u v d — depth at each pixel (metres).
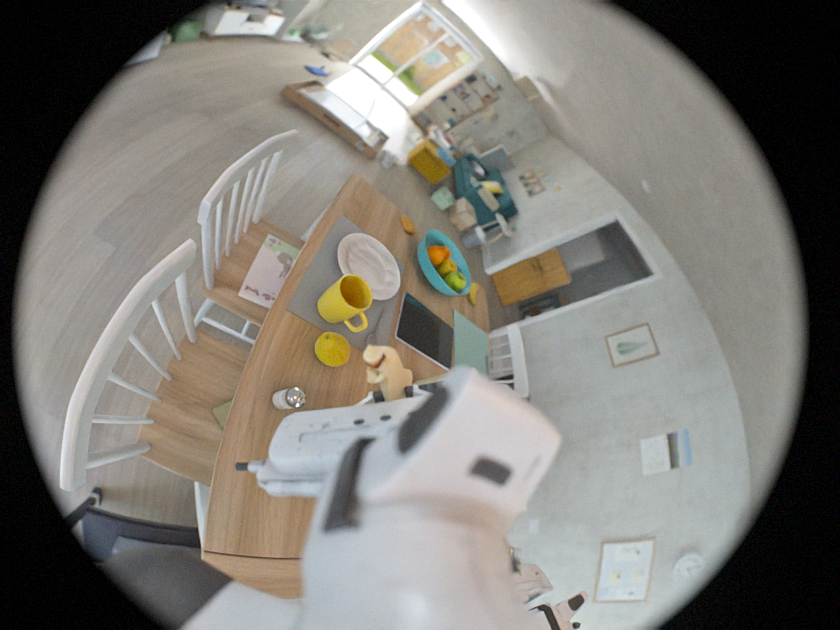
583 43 0.719
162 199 0.783
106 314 0.545
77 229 0.422
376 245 0.696
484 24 1.710
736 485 0.564
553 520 1.519
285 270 0.789
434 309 0.845
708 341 1.184
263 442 0.349
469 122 4.202
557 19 0.659
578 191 2.895
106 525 0.229
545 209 3.247
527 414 0.091
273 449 0.151
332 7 1.873
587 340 2.104
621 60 0.575
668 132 0.718
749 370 0.683
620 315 1.933
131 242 0.656
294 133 0.498
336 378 0.498
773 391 0.421
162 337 0.729
